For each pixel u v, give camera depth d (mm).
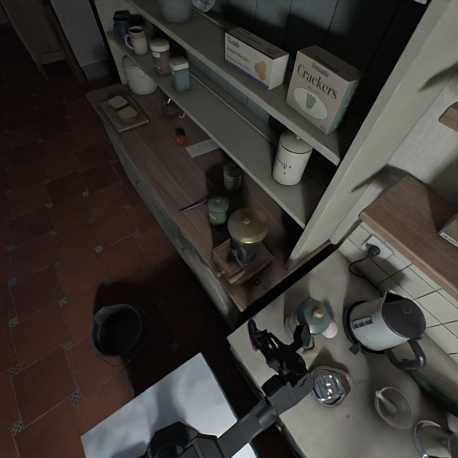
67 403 1473
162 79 1172
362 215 603
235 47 673
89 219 2155
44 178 2385
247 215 762
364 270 987
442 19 306
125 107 1468
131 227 2126
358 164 538
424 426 737
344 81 478
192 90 1130
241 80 686
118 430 857
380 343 766
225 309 1411
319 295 953
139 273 1912
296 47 739
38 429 1407
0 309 1741
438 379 817
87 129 2782
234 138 963
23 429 1405
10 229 2079
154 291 1843
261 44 642
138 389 1520
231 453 518
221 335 1698
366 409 768
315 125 588
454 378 820
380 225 578
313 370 804
